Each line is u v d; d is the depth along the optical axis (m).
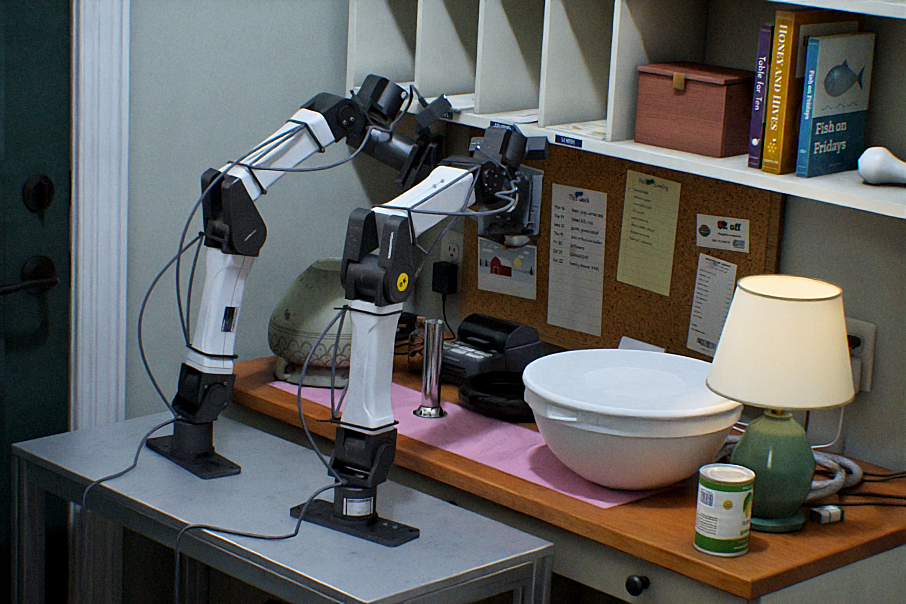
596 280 3.792
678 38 3.501
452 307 4.098
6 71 3.430
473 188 3.214
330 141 3.420
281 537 3.100
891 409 3.401
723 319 3.596
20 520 3.486
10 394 3.568
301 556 3.047
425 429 3.493
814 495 3.201
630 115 3.460
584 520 3.122
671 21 3.480
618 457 3.146
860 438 3.452
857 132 3.286
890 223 3.354
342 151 3.958
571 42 3.548
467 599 3.042
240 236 3.346
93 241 3.593
